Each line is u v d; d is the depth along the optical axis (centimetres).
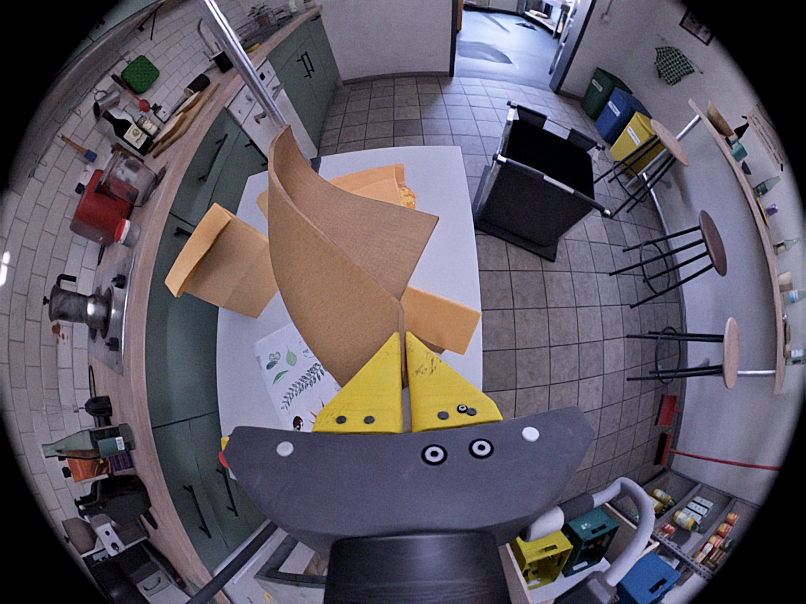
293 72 75.8
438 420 8.2
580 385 98.2
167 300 39.2
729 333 26.5
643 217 107.8
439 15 80.5
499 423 6.7
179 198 39.3
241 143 58.9
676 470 58.7
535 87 137.0
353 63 129.2
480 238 116.2
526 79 140.1
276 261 17.8
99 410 19.9
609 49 56.2
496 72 143.6
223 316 45.0
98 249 34.4
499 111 132.0
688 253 79.6
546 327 105.5
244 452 5.6
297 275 17.2
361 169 47.5
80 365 24.9
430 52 119.2
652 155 81.9
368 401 9.5
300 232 15.0
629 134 88.1
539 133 76.7
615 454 85.9
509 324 107.8
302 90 90.2
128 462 20.2
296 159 18.0
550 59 150.0
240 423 40.6
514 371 103.8
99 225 23.3
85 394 24.5
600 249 108.5
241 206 49.9
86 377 26.8
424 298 19.6
